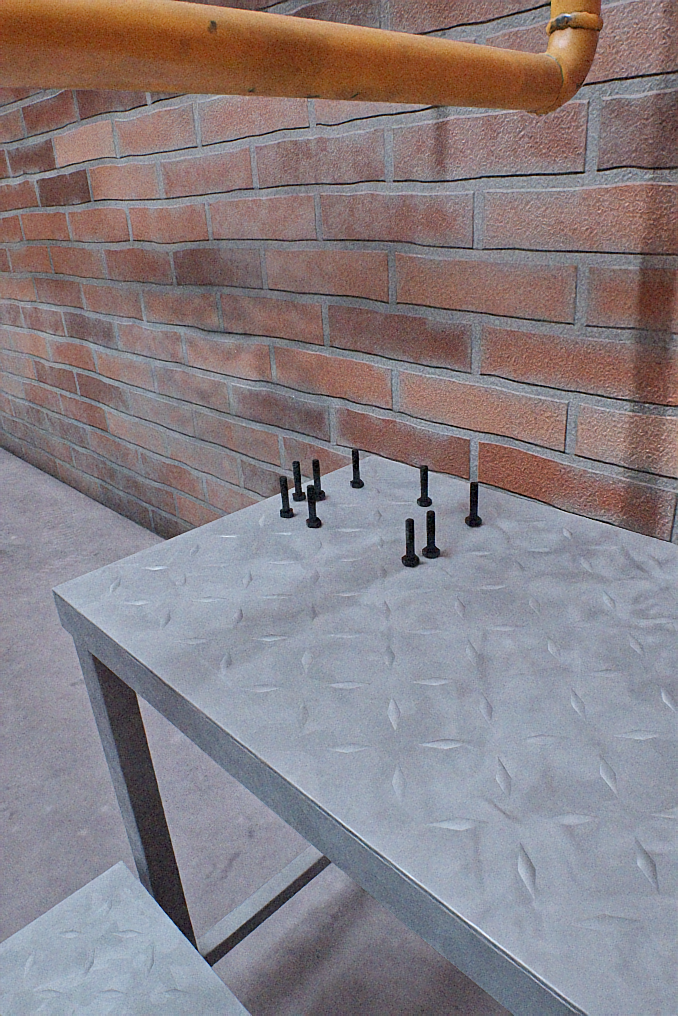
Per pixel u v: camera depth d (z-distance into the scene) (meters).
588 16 0.453
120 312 1.416
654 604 0.389
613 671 0.337
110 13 0.249
